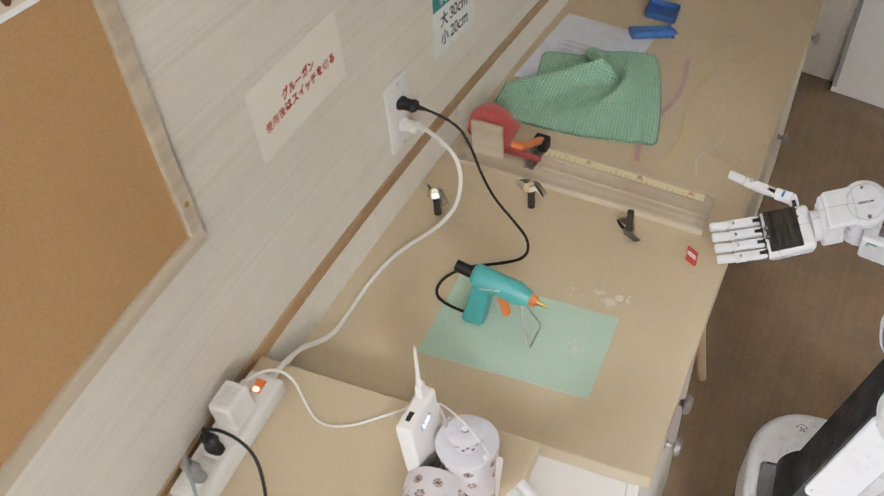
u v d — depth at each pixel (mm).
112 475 788
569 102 1531
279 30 828
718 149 1553
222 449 905
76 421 711
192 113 740
